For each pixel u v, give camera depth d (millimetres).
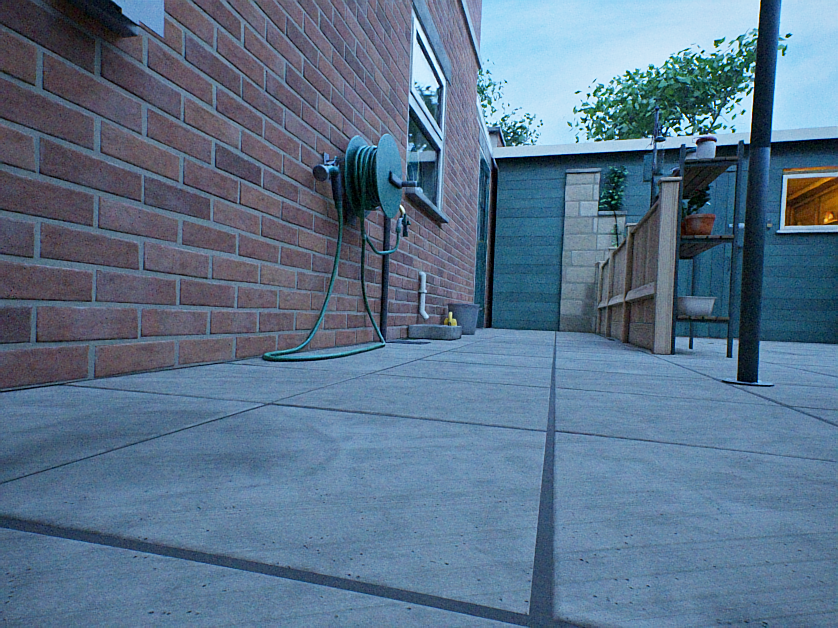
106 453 527
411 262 3131
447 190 4028
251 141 1481
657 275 2484
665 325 2473
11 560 312
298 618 260
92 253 999
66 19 941
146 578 294
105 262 1028
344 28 2068
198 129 1271
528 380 1262
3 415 683
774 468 570
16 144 859
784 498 473
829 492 497
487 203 6238
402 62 2799
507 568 319
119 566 307
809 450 666
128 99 1068
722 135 5645
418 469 509
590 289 6133
